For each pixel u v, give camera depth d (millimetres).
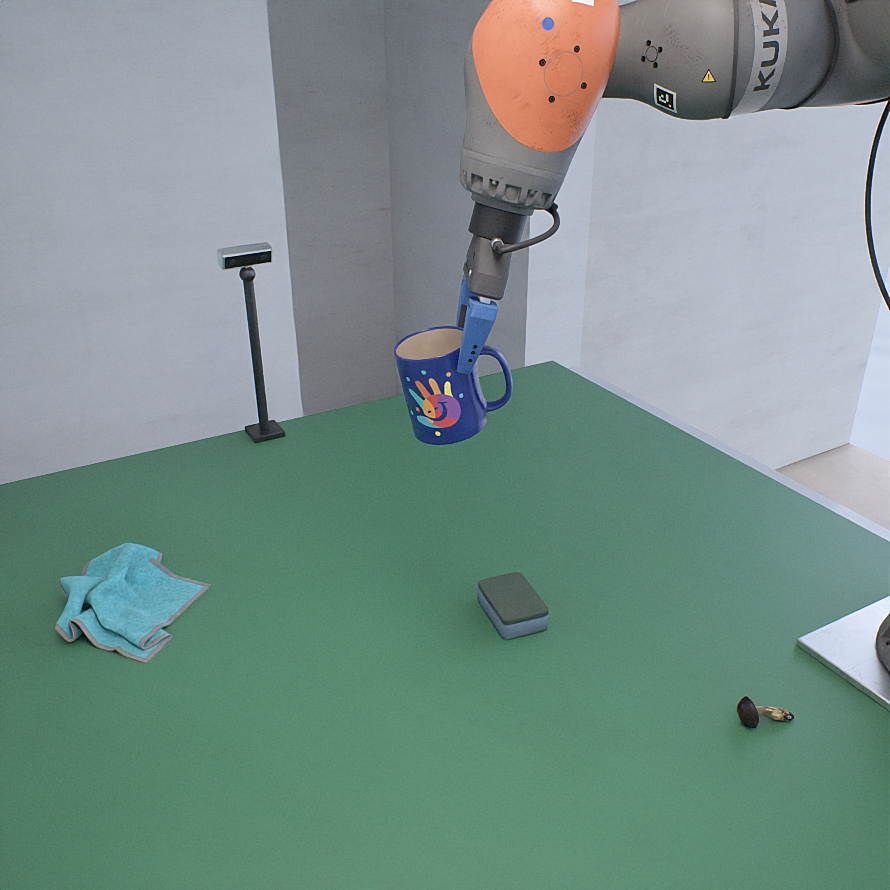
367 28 2672
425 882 806
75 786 907
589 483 1474
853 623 1120
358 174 2841
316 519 1375
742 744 954
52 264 1760
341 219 2871
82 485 1476
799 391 3197
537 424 1682
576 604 1178
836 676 1050
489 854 832
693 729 974
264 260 1506
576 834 852
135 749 952
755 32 781
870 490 3167
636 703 1011
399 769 925
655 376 2766
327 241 2876
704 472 1507
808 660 1075
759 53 789
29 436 1869
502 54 756
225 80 1794
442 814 874
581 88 766
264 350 2072
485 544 1309
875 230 3057
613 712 998
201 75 1766
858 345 3277
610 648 1097
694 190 2542
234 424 2107
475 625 1139
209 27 1740
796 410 3233
